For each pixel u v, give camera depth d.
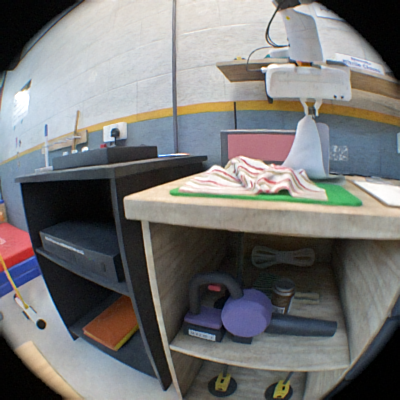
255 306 0.396
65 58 1.098
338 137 0.673
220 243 0.824
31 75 1.334
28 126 1.453
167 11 0.764
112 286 0.545
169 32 0.801
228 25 0.698
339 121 0.654
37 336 0.818
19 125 1.549
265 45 0.675
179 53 0.819
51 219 0.836
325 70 0.304
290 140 0.548
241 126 0.817
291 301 0.492
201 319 0.466
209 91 0.825
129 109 0.988
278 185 0.300
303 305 0.552
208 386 0.612
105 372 0.718
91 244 0.613
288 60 0.406
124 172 0.427
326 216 0.231
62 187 0.892
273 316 0.411
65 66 1.111
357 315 0.361
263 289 0.638
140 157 0.615
